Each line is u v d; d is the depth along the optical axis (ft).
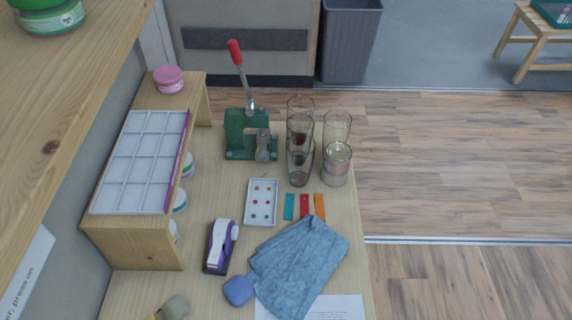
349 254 2.887
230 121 3.290
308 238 2.858
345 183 3.356
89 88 1.203
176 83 3.092
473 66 9.058
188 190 3.284
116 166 2.594
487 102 8.141
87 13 1.536
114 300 2.629
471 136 7.422
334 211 3.153
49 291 2.029
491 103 8.120
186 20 7.231
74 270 2.273
